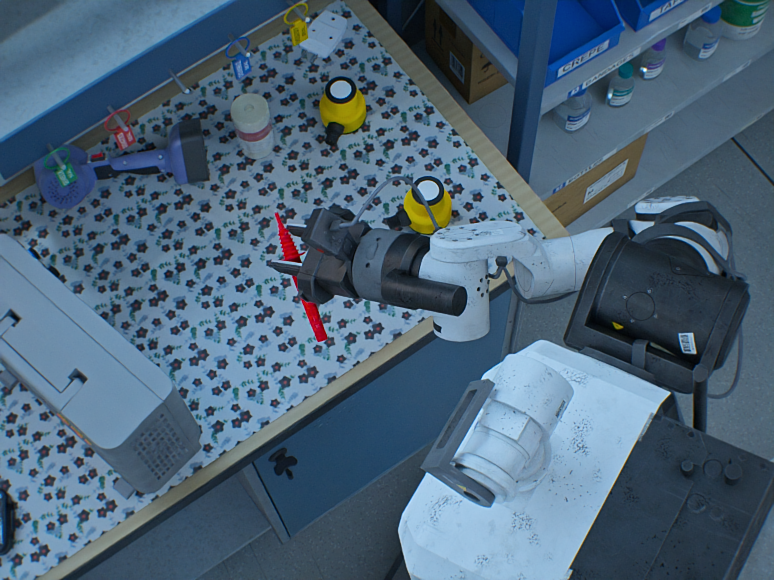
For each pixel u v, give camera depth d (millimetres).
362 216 1782
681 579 1030
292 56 1887
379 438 2172
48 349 1463
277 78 1872
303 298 1514
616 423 1107
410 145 1824
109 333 1468
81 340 1465
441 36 2209
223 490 2350
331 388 1687
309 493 2181
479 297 1412
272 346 1710
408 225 1755
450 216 1764
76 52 1510
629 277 1167
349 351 1705
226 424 1669
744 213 2728
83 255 1767
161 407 1444
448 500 1107
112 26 1523
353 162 1815
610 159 2406
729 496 1055
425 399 2152
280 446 1860
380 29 1904
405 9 2285
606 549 1055
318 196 1795
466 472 1004
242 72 1627
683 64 2317
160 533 2319
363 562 2453
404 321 1720
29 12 1535
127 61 1493
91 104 1510
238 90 1865
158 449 1527
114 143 1835
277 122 1843
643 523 1059
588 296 1178
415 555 1097
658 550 1044
